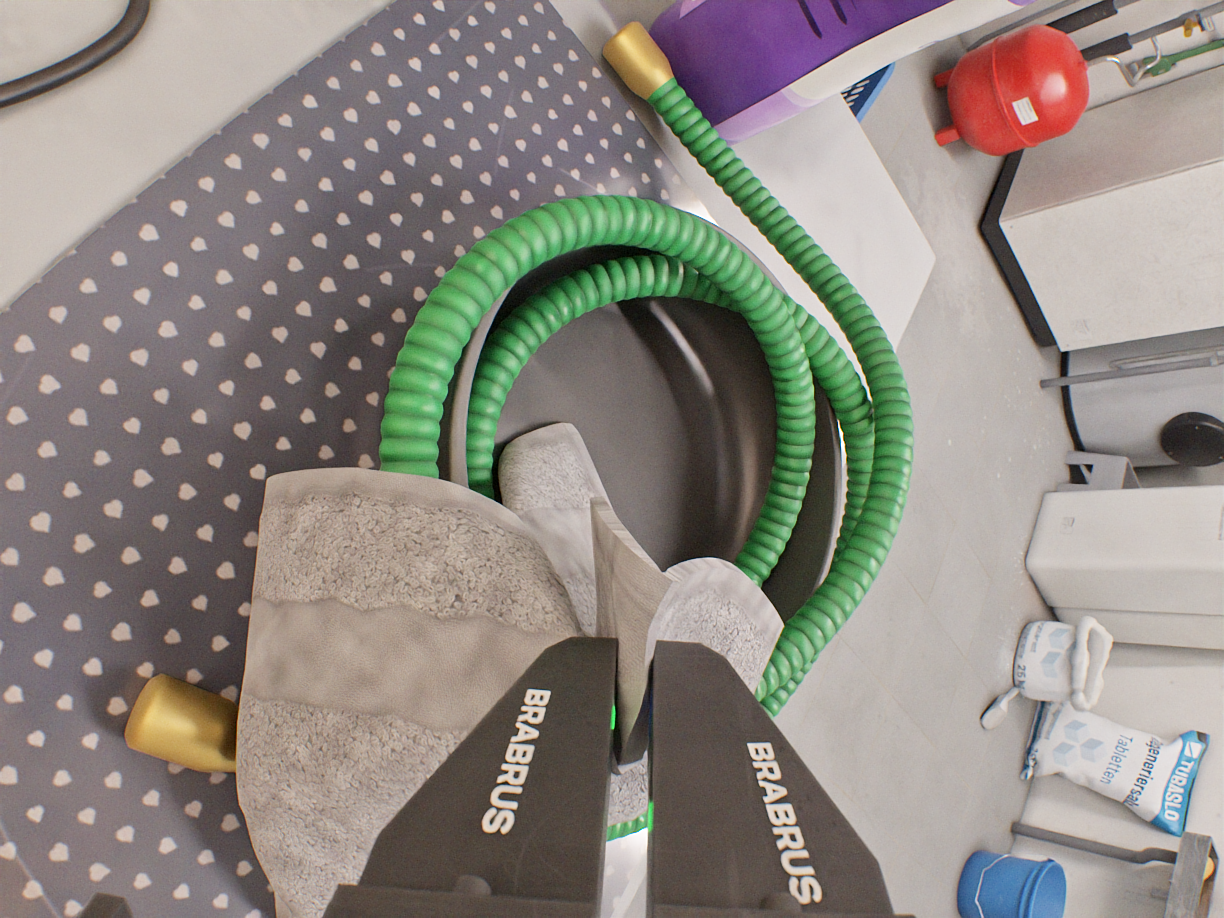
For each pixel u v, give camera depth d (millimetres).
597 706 141
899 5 280
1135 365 2663
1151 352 2624
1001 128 2243
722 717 139
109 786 206
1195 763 2202
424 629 181
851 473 341
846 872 107
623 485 325
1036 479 2691
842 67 315
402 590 186
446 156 292
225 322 238
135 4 219
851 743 1889
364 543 193
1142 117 2302
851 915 93
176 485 225
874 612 1985
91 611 207
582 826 114
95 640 207
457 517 196
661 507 337
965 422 2372
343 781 181
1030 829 2378
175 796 217
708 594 191
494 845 110
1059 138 2552
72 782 199
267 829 197
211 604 229
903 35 291
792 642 275
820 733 1813
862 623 1948
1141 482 3068
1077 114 2169
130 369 219
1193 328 2337
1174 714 2372
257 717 193
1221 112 2046
